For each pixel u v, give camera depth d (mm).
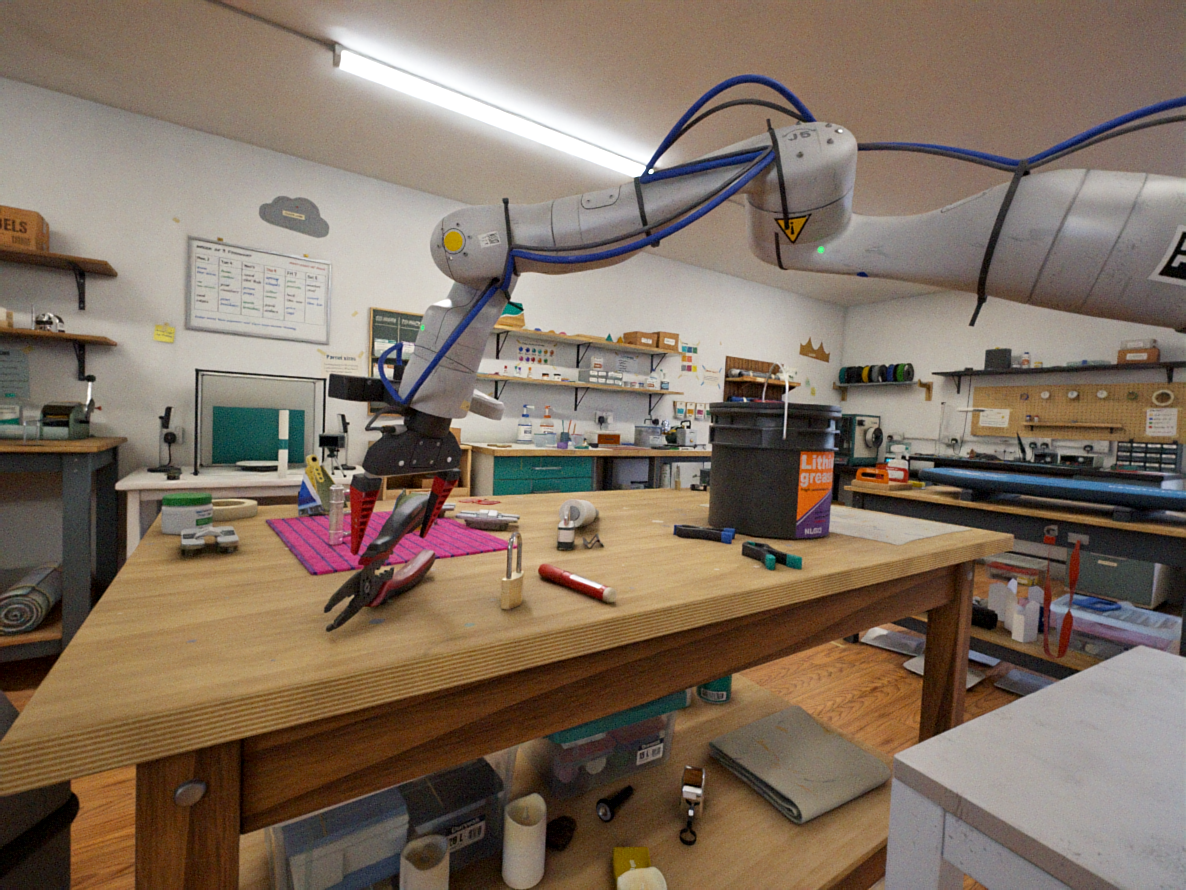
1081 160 2536
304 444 2923
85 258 2254
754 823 1136
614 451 3349
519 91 2198
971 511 2327
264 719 419
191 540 768
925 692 1275
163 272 2593
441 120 2443
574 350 3900
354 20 1839
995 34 1770
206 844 444
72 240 2411
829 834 1114
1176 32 1726
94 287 2460
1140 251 333
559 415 3863
